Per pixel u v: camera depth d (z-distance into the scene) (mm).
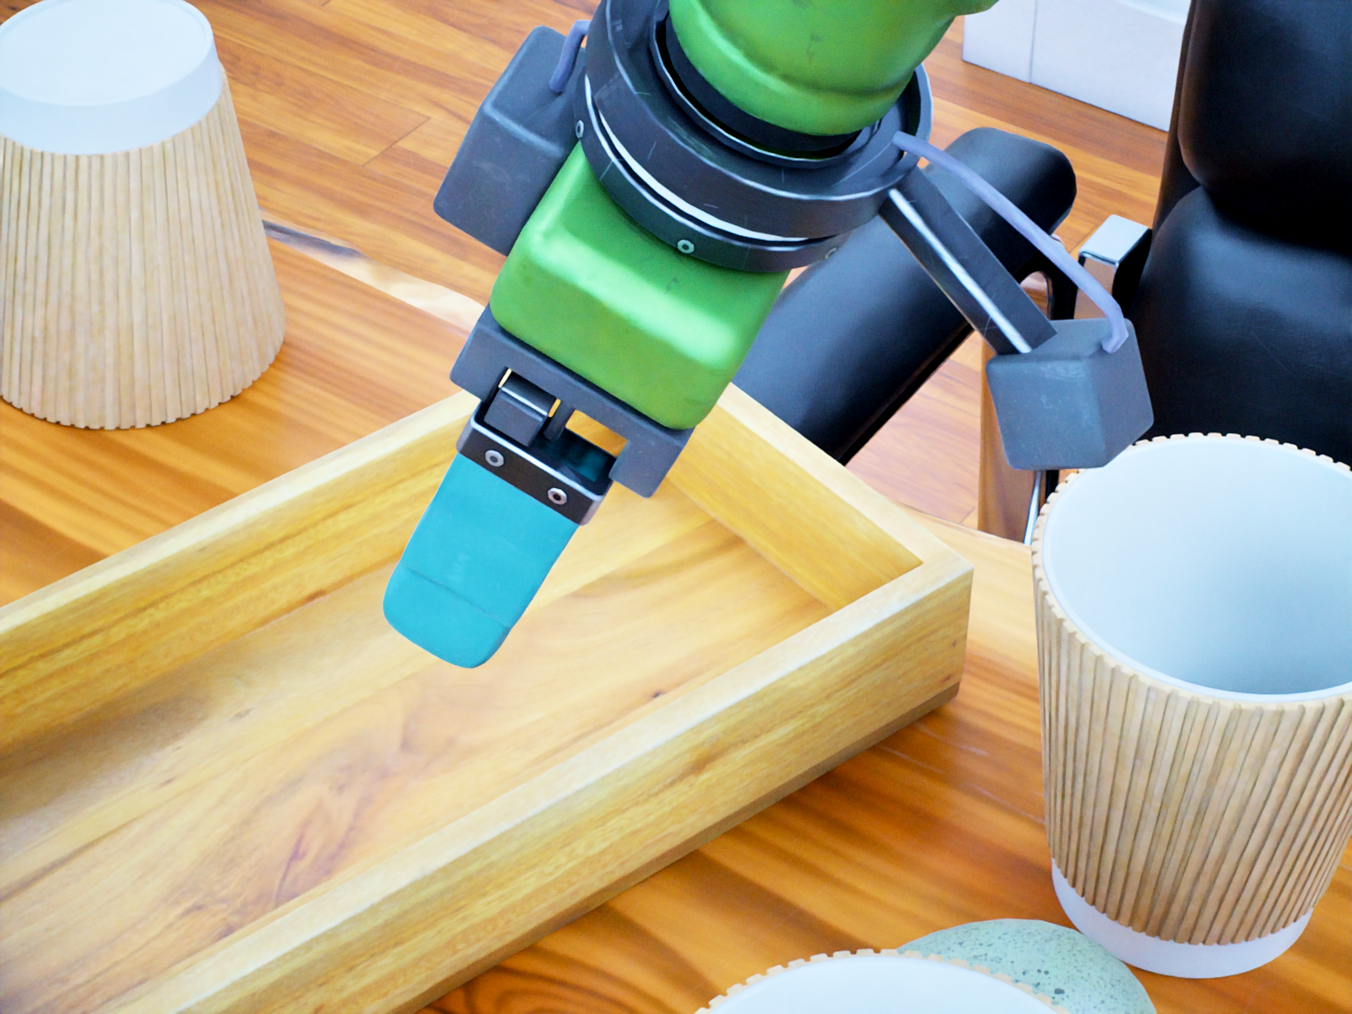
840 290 1108
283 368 939
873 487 2121
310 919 683
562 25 2637
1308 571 745
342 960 691
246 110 2516
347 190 2418
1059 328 569
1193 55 1165
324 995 694
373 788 775
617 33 545
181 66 876
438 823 765
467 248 2353
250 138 2480
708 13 532
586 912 751
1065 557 726
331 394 929
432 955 715
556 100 582
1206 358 1181
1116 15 2477
